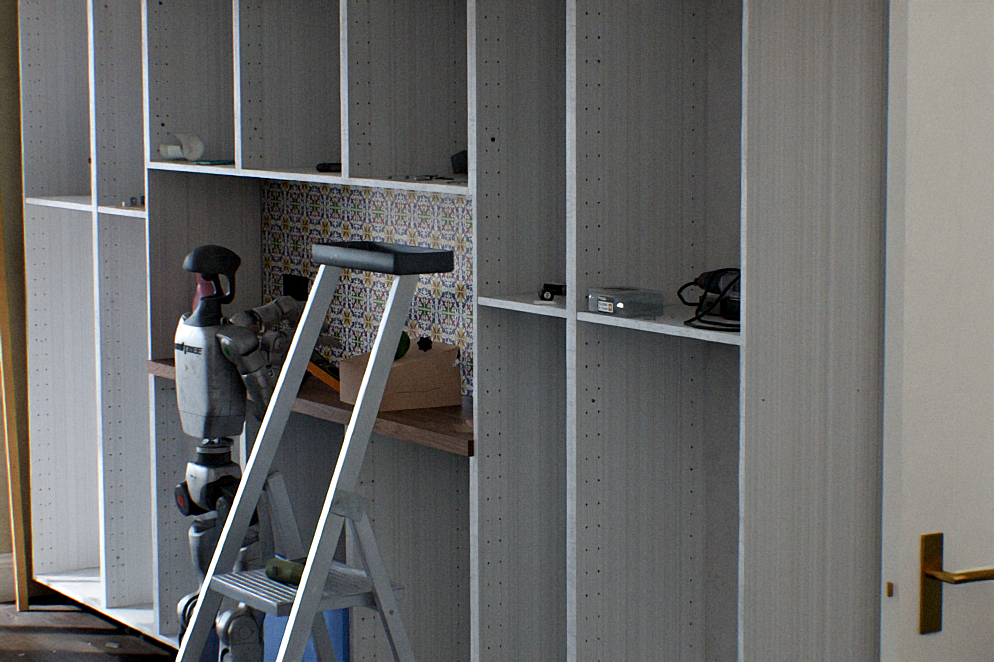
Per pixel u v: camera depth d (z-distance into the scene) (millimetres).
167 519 6982
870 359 4714
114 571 7341
